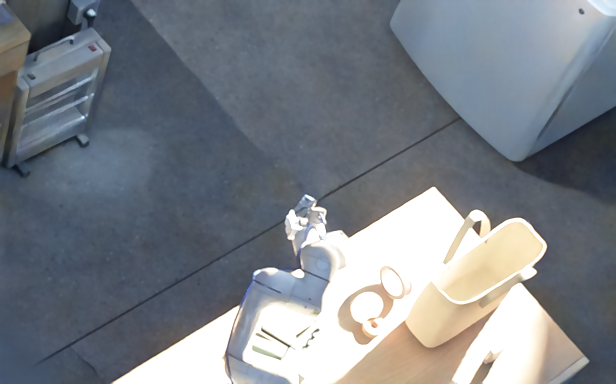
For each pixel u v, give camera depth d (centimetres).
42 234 493.0
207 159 527.3
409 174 547.6
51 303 479.9
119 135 523.0
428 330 390.2
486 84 545.9
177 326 487.4
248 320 345.1
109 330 480.1
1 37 421.8
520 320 410.5
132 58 543.2
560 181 564.9
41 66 472.9
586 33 501.8
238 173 527.5
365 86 565.2
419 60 569.7
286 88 554.5
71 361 470.6
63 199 502.5
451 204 545.1
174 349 377.4
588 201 563.1
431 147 557.4
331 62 567.3
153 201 511.6
